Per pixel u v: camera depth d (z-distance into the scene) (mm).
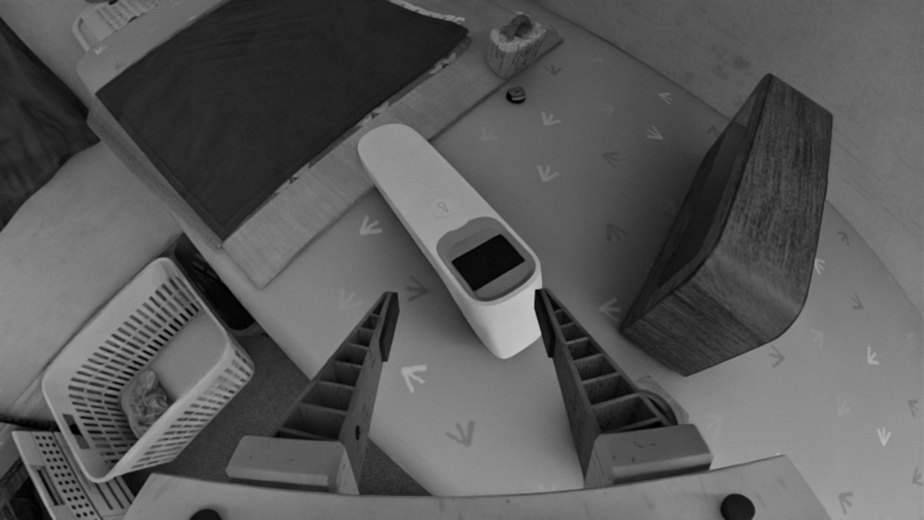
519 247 186
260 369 1004
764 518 56
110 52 301
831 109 261
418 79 285
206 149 244
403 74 283
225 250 222
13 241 545
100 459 690
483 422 193
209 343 1015
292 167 241
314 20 309
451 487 179
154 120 254
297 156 245
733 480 64
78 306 748
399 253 229
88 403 793
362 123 263
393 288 220
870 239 299
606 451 80
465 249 187
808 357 217
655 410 93
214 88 269
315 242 229
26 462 551
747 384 208
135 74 280
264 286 215
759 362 214
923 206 244
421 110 273
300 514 61
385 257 228
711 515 59
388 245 231
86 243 695
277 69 280
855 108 246
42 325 680
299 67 282
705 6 280
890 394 208
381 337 131
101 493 671
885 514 173
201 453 891
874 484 181
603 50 326
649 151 278
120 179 693
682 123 294
